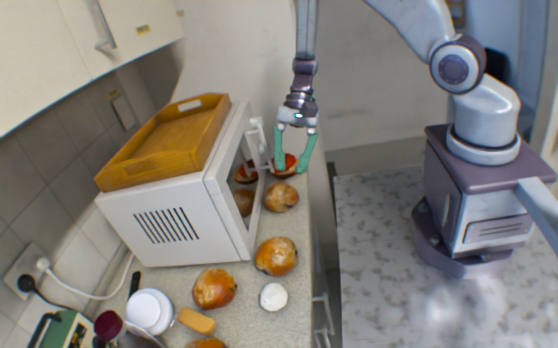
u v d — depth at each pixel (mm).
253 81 1034
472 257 423
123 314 638
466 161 376
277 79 1020
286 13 871
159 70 1034
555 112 900
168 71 1034
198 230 619
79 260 660
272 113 1107
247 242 653
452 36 332
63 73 363
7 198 485
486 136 340
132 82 1000
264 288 557
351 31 2042
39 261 514
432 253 471
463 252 420
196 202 568
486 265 409
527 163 330
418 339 390
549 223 248
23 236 511
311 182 1293
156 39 645
